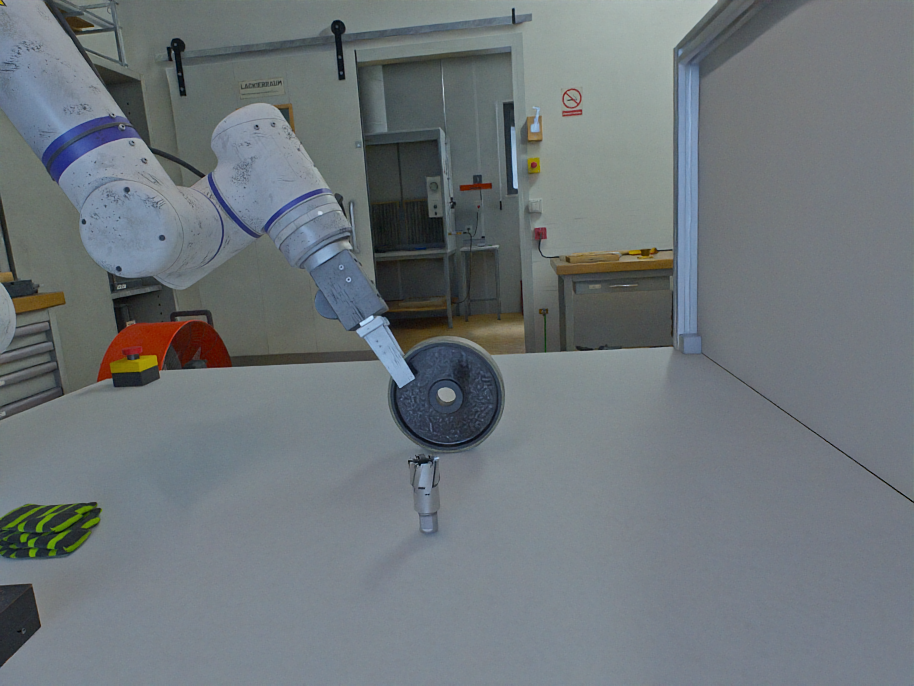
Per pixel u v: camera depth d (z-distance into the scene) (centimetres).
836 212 72.4
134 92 336.9
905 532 55.2
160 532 65.3
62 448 95.4
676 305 131.2
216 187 77.1
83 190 63.0
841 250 71.7
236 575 55.9
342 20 383.5
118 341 228.9
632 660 41.9
